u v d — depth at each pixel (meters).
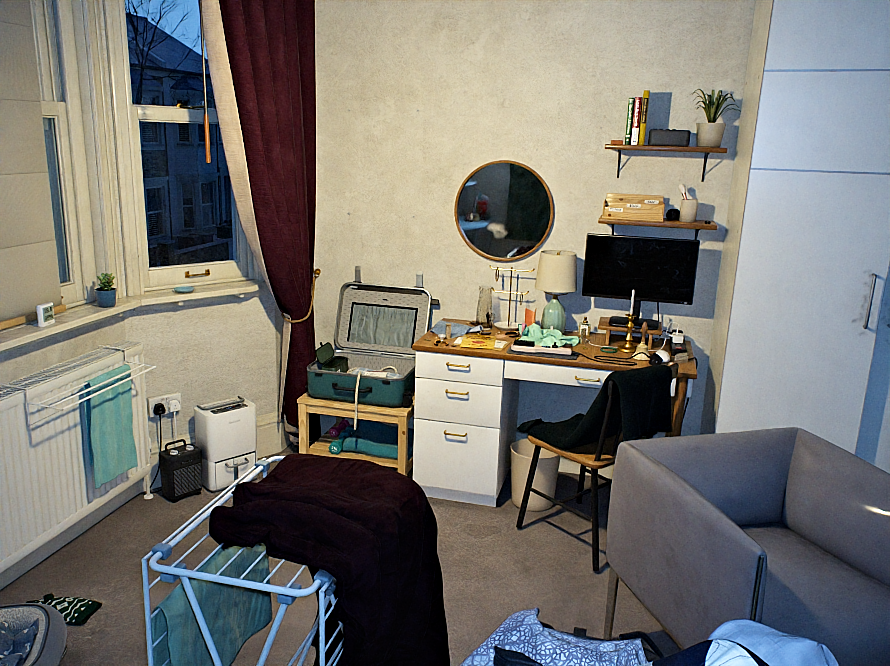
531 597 2.854
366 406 3.548
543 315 3.593
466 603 2.804
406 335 3.850
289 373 3.862
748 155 2.921
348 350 3.882
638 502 2.326
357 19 3.660
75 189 3.079
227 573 1.923
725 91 3.341
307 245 3.699
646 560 2.293
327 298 4.043
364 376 3.509
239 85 3.043
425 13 3.576
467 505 3.534
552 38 3.464
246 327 3.778
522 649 1.261
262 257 3.425
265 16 3.221
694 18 3.304
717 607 1.973
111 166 3.159
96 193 3.135
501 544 3.211
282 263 3.491
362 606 1.602
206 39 2.924
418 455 3.508
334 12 3.680
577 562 3.098
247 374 3.837
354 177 3.849
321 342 3.746
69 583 2.856
